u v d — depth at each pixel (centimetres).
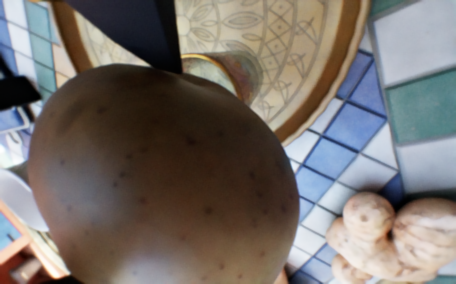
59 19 22.3
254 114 7.0
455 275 21.3
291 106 19.3
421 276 18.6
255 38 17.9
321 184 21.9
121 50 22.9
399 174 18.9
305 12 16.0
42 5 24.6
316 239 25.2
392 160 18.5
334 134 19.3
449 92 15.3
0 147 43.0
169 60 6.4
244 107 7.1
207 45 19.5
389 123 17.6
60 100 5.1
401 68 15.7
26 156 40.8
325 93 16.6
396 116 17.0
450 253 16.5
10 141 40.4
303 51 17.1
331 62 16.3
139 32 5.4
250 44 18.2
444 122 16.1
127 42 6.0
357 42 14.2
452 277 21.3
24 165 22.3
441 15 13.8
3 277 292.0
